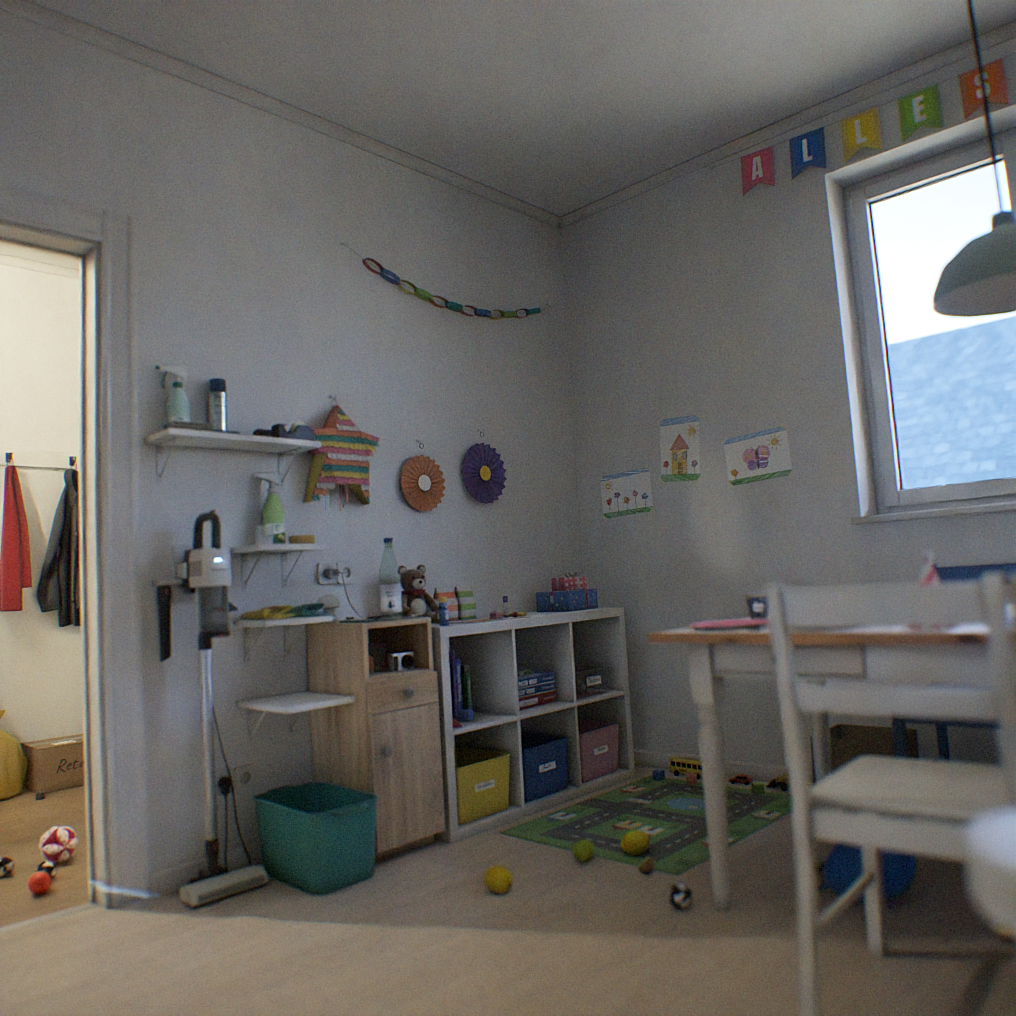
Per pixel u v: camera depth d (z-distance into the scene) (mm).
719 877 2161
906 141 3106
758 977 1787
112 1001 1822
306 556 3023
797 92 3228
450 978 1875
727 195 3647
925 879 2261
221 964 1998
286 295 3077
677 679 3766
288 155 3146
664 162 3757
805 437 3371
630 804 3216
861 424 3313
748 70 3067
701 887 2333
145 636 2568
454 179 3771
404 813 2744
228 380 2869
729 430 3616
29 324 4372
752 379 3544
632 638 3947
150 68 2767
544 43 2851
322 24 2678
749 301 3562
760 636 2017
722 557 3624
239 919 2280
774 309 3479
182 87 2848
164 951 2084
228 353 2880
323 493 3017
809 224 3377
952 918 1999
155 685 2574
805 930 1557
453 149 3541
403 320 3483
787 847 2614
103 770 2431
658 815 3046
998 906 882
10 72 2433
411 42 2803
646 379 3930
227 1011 1763
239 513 2847
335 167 3305
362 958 2002
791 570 3399
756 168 3520
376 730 2699
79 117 2576
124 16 2562
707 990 1747
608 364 4090
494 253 3943
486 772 3058
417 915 2254
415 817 2775
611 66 3005
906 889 2112
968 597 1365
